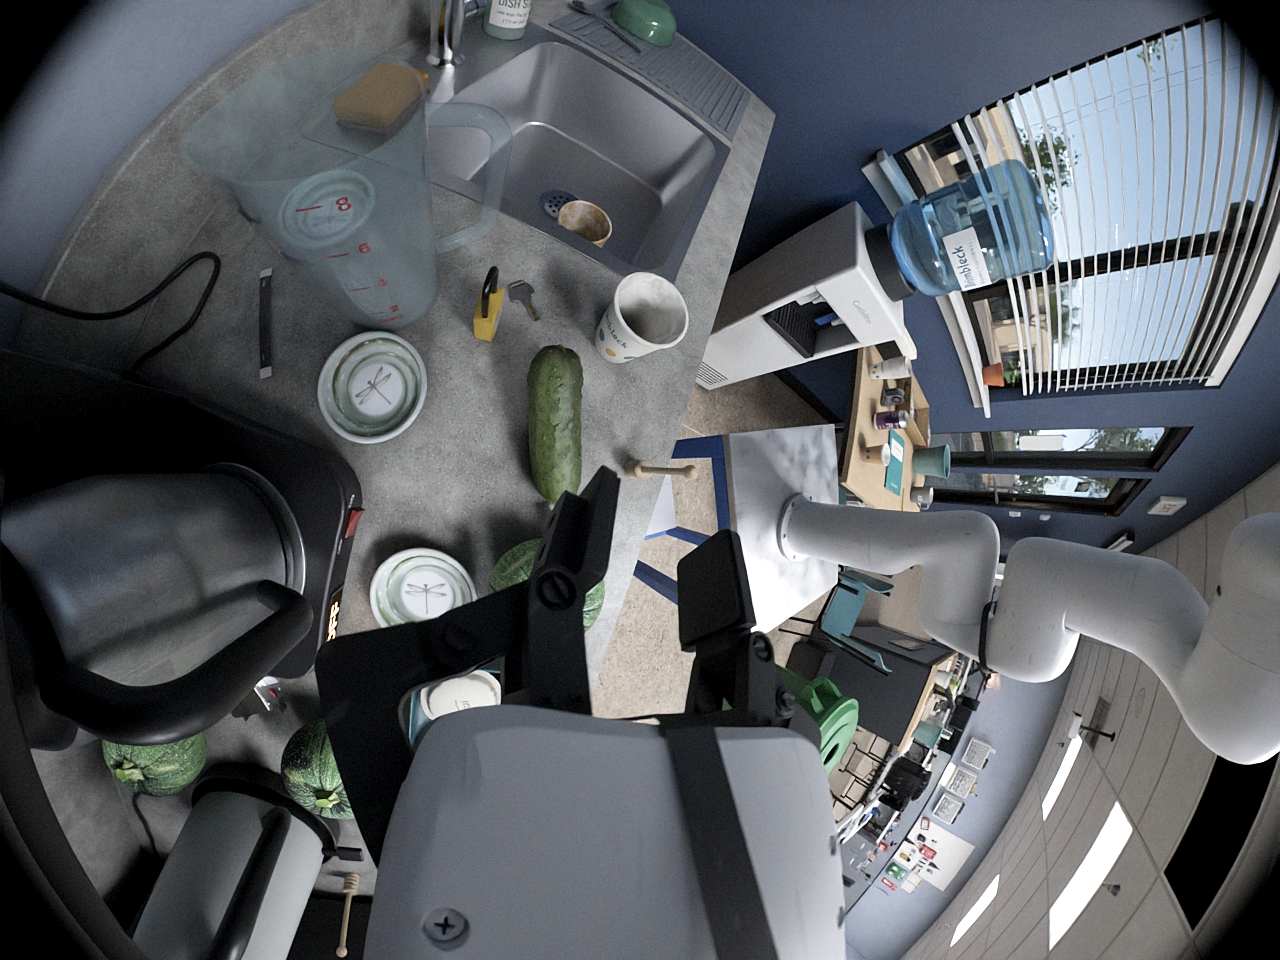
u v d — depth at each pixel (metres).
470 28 0.177
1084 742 1.191
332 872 0.140
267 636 0.080
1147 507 0.817
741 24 0.300
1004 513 2.136
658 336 0.295
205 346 0.127
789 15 0.253
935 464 1.105
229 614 0.084
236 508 0.108
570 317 0.298
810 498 0.526
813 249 0.708
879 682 1.534
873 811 2.676
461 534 0.259
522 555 0.231
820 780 0.054
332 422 0.184
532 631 0.054
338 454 0.203
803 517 0.471
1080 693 1.780
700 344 0.377
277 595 0.112
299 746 0.131
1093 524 1.396
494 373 0.267
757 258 0.953
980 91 0.216
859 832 3.593
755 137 0.443
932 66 0.228
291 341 0.173
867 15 0.195
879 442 1.001
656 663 1.444
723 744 0.051
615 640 1.333
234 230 0.120
